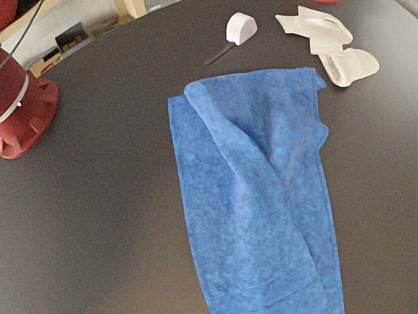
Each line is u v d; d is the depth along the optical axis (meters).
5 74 0.299
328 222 0.330
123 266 0.318
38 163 0.389
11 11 0.159
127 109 0.426
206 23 0.525
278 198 0.330
